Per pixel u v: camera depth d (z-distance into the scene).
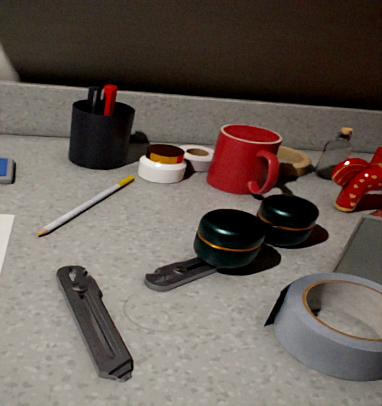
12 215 0.564
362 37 0.841
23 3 0.704
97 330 0.414
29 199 0.604
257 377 0.395
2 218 0.555
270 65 0.840
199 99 0.808
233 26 0.785
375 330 0.468
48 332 0.408
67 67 0.774
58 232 0.546
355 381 0.406
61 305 0.440
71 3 0.716
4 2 0.698
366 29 0.833
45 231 0.534
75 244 0.530
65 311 0.433
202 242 0.498
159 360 0.397
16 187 0.627
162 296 0.471
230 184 0.692
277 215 0.554
